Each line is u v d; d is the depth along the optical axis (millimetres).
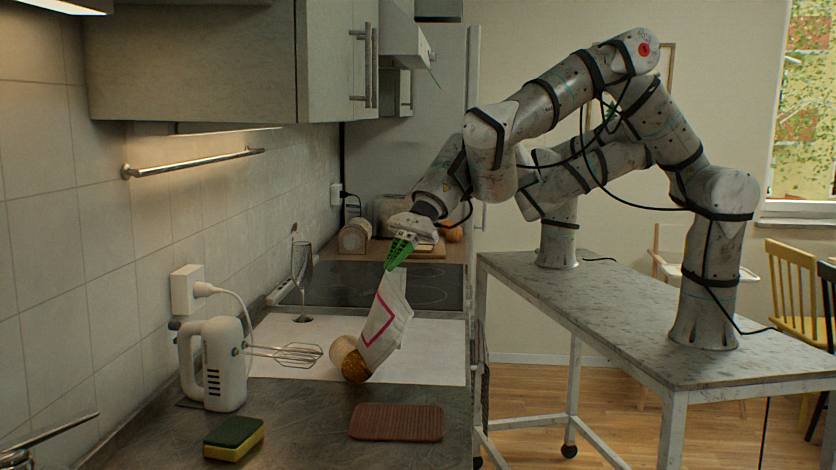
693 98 3447
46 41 883
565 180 1878
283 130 2046
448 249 2687
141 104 979
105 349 1052
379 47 1714
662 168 1535
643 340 1556
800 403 3349
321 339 1606
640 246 3626
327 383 1353
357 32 1273
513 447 2850
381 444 1110
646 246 3624
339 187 2821
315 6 988
